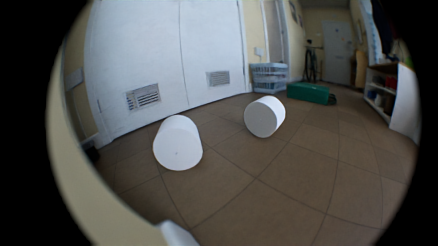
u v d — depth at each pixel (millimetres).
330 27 1845
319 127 430
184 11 519
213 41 766
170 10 453
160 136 234
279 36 1674
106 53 289
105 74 329
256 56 1156
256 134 426
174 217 159
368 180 132
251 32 1006
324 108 637
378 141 227
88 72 227
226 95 1011
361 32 855
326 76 2663
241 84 1106
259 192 218
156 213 158
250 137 425
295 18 1795
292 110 640
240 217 168
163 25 476
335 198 147
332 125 428
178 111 742
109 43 278
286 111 632
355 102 746
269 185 231
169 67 614
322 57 2524
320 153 290
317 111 598
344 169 205
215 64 846
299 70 2361
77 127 221
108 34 245
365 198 99
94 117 318
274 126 365
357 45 1383
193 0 513
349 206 111
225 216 171
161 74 592
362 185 133
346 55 1895
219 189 234
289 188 212
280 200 190
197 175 274
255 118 402
